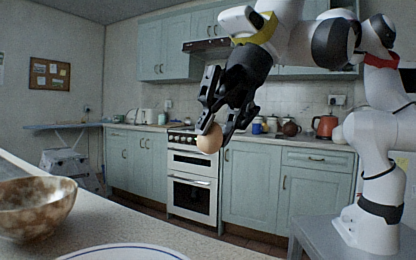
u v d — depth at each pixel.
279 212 1.592
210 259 0.261
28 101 2.335
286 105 2.090
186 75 2.210
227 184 1.769
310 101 1.991
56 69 2.615
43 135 2.538
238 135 1.696
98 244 0.269
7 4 1.935
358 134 0.537
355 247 0.548
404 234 0.596
